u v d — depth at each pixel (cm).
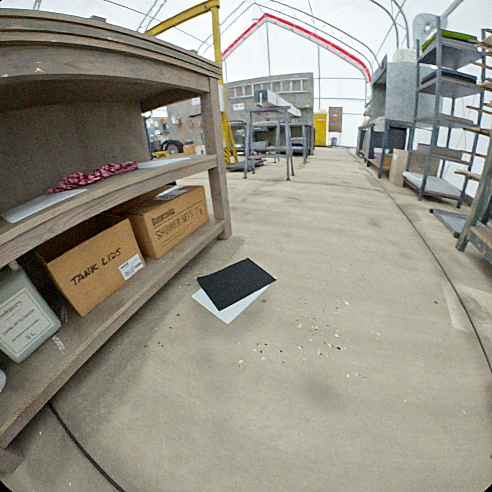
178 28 545.5
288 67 791.6
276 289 75.7
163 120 841.4
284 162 381.5
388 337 51.0
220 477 25.2
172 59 49.5
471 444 17.5
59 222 34.1
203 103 77.8
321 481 22.9
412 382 37.0
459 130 166.3
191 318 65.0
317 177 248.1
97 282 53.0
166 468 25.9
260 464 27.5
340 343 52.4
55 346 38.1
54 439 24.6
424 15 124.6
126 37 32.9
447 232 104.4
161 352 53.0
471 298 55.1
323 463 26.1
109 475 21.9
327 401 38.4
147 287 62.5
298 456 28.3
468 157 155.5
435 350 42.7
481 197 66.4
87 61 28.8
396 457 23.0
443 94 129.4
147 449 29.0
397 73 166.6
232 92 500.0
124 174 61.5
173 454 28.8
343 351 50.0
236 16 619.2
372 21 342.0
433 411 28.6
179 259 76.9
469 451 16.5
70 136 62.4
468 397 27.3
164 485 22.6
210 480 24.5
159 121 842.2
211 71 68.9
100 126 74.2
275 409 38.3
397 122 221.6
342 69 704.0
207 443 31.7
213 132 83.6
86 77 31.6
